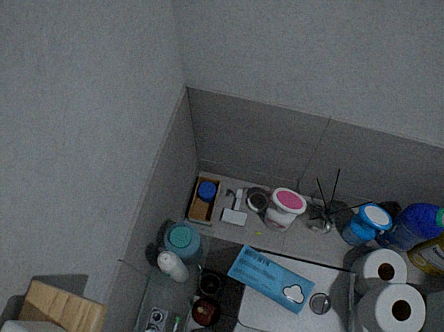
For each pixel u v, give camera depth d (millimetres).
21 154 247
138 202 547
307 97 585
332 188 861
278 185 932
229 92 631
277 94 600
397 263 767
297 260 883
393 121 574
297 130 671
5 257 250
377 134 609
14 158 239
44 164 280
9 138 229
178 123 644
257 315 826
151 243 653
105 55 335
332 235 901
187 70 605
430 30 392
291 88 576
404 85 491
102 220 426
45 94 258
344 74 510
